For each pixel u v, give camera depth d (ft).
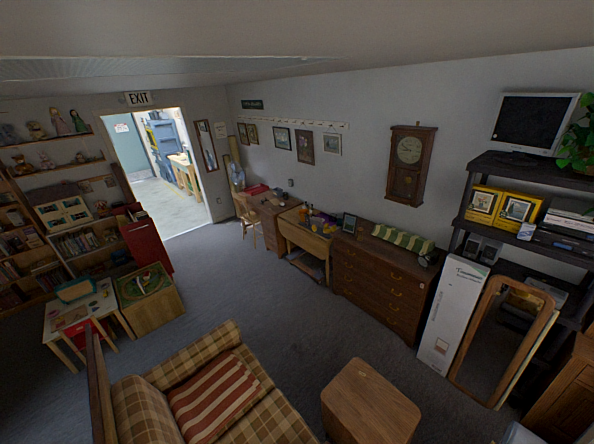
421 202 7.087
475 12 1.190
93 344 4.362
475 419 5.859
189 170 17.213
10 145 8.541
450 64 5.465
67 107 9.577
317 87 8.523
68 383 7.249
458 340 6.050
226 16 0.964
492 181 5.690
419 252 7.022
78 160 9.868
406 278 6.650
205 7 0.840
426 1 0.959
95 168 10.728
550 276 5.436
